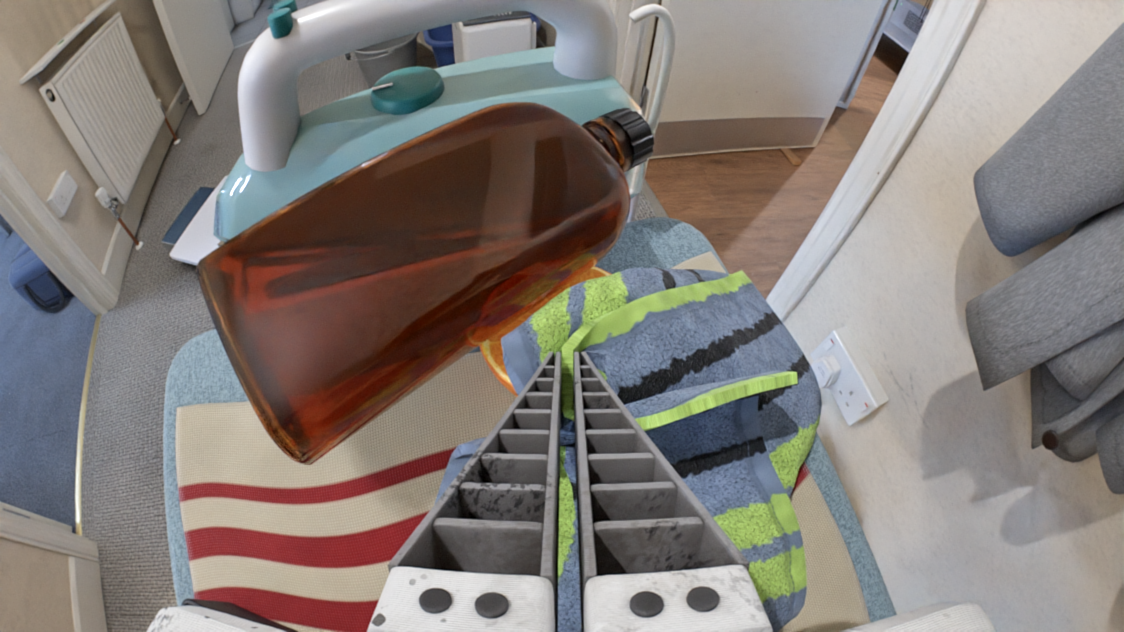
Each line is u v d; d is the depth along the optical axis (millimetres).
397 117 222
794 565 158
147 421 941
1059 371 222
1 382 845
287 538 164
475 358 220
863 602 164
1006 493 412
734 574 57
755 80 1402
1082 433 243
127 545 739
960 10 325
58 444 816
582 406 116
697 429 183
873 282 621
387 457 191
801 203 1575
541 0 200
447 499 75
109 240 1117
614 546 70
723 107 1478
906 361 584
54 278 978
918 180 492
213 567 148
